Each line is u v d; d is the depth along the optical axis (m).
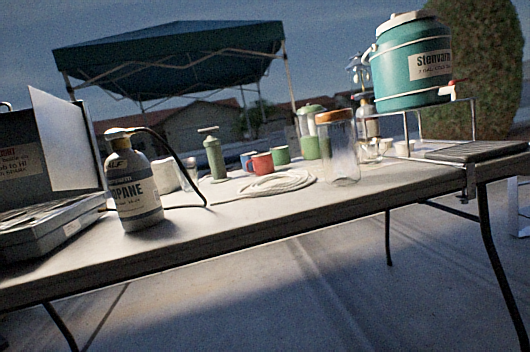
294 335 1.087
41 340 1.372
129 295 1.642
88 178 0.729
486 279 1.190
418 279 1.277
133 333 1.289
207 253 0.478
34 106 0.588
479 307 1.047
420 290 1.202
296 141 5.570
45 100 0.628
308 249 1.782
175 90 4.871
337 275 1.434
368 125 1.130
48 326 1.483
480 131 3.733
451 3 3.525
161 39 2.600
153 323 1.334
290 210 0.520
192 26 3.398
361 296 1.237
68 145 0.675
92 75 3.144
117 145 0.563
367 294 1.243
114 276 0.451
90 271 0.444
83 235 0.631
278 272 1.575
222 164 0.994
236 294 1.440
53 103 0.654
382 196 0.536
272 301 1.325
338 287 1.333
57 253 0.535
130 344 1.218
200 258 0.494
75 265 0.452
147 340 1.223
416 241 1.620
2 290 0.422
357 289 1.291
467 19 3.363
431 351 0.906
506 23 3.375
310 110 1.048
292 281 1.459
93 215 0.694
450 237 1.590
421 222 1.853
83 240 0.590
